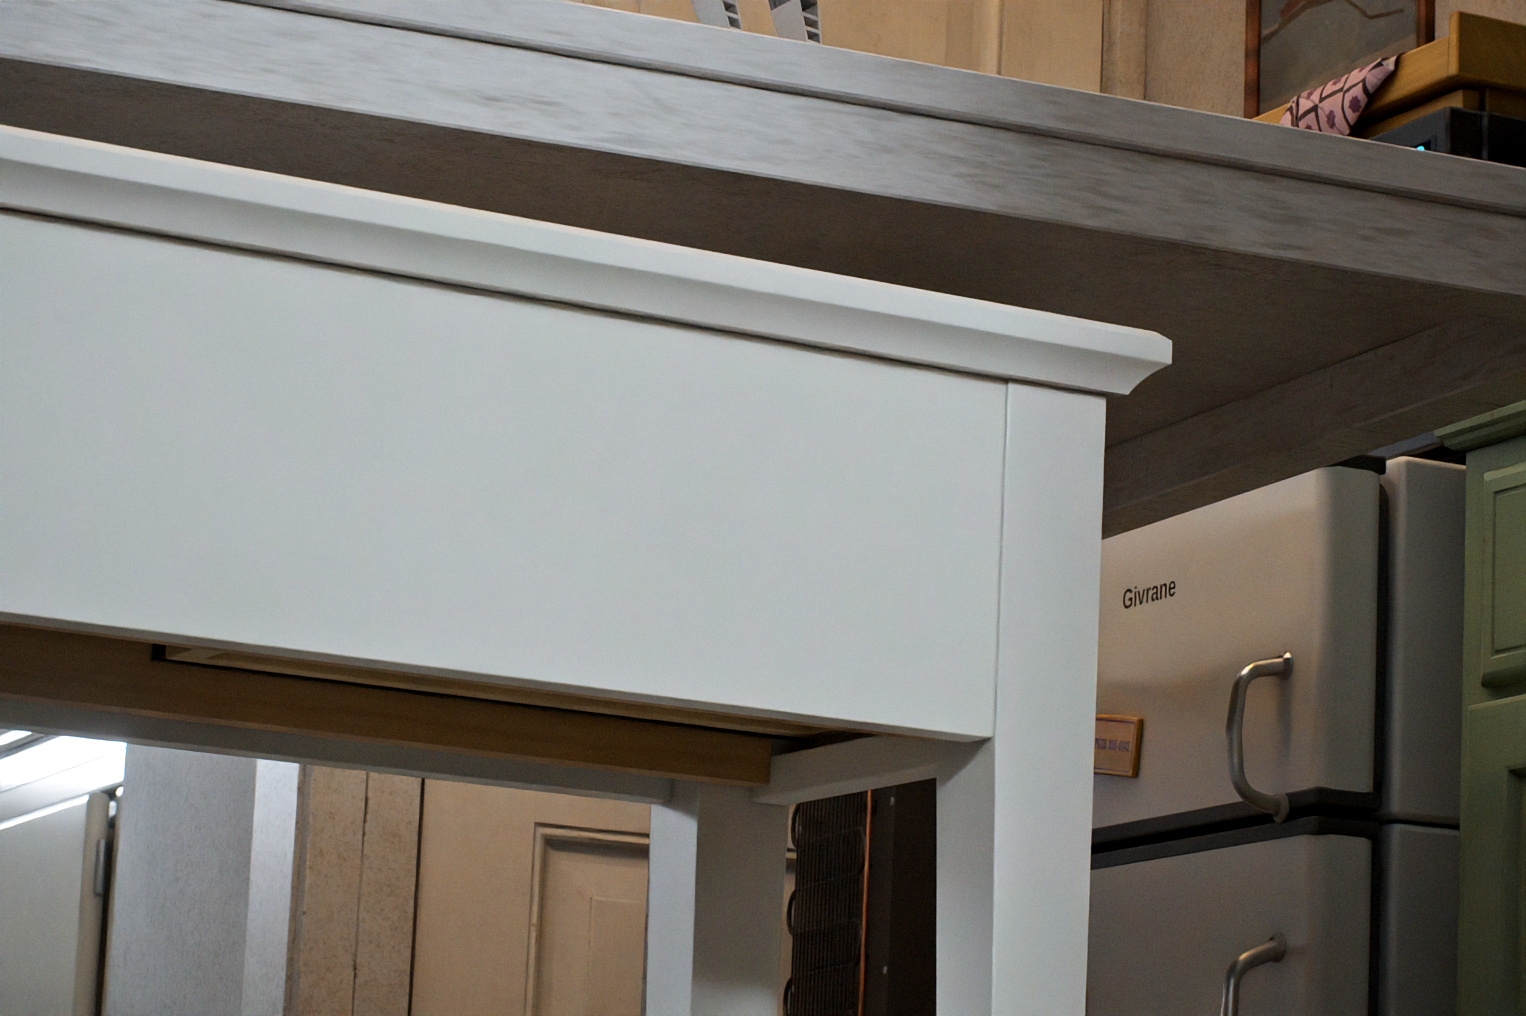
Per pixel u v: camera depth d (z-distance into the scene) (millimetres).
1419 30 4031
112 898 4788
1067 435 1709
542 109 2148
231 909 4298
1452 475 3113
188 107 2115
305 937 3994
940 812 1704
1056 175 2257
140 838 4607
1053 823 1680
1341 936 3013
